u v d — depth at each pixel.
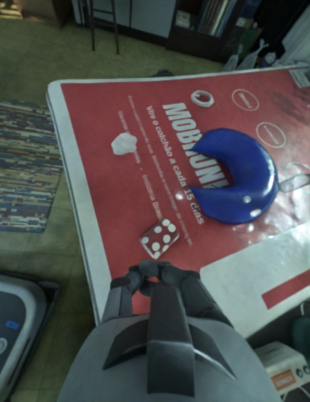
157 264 0.162
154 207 0.429
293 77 0.785
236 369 0.058
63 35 1.729
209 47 1.923
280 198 0.511
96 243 0.363
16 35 1.606
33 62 1.516
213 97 0.645
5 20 1.656
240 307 0.358
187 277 0.132
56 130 0.470
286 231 0.460
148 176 0.461
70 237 1.015
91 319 0.882
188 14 1.826
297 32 1.598
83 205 0.390
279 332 0.466
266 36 1.763
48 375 0.783
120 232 0.386
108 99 0.543
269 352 0.414
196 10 1.903
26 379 0.767
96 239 0.366
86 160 0.438
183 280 0.134
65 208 1.076
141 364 0.055
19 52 1.531
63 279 0.928
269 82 0.741
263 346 0.439
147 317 0.077
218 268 0.388
